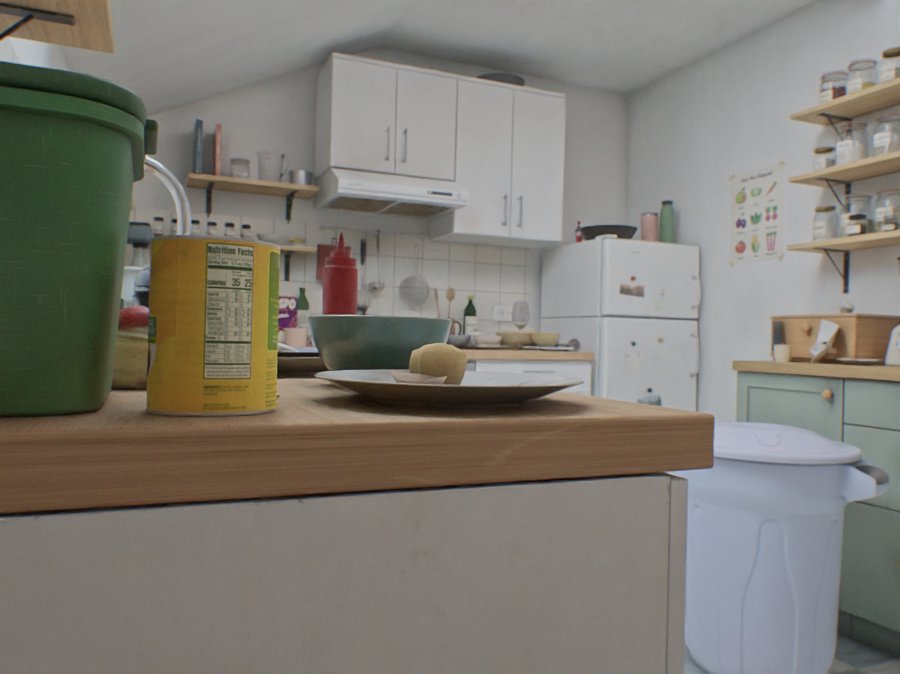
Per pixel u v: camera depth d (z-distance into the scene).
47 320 0.375
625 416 0.457
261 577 0.368
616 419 0.452
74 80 0.366
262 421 0.382
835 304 2.841
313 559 0.379
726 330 3.373
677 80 3.732
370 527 0.391
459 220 3.359
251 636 0.366
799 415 2.488
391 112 3.227
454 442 0.409
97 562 0.339
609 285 3.304
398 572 0.397
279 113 3.350
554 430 0.434
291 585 0.374
